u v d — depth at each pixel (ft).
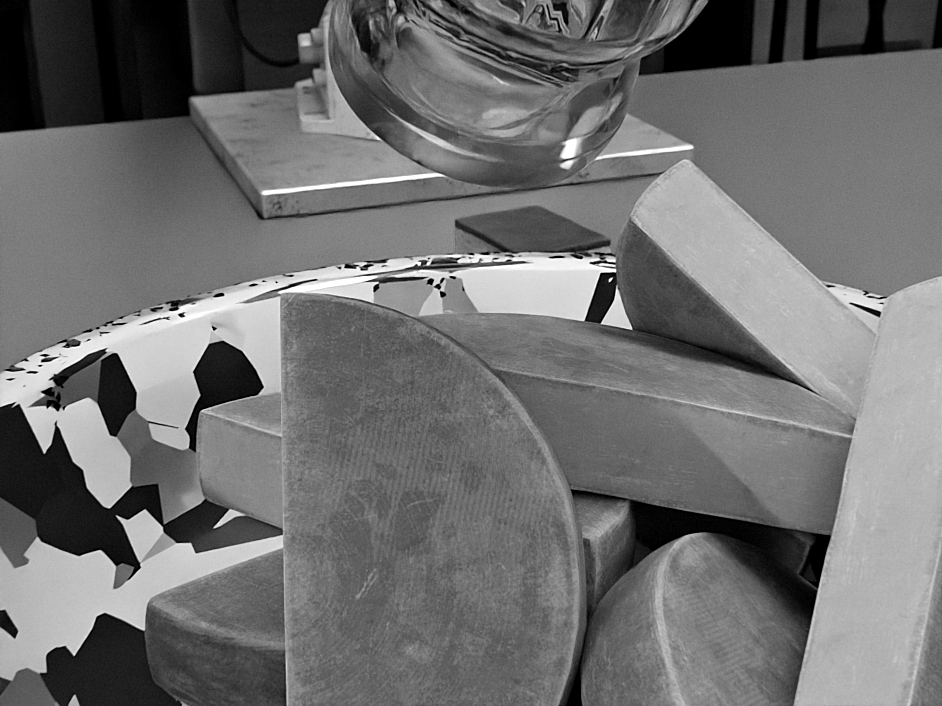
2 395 1.369
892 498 1.066
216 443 1.369
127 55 8.435
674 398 1.172
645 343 1.336
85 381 1.455
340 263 2.705
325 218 2.981
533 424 1.072
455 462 1.066
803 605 1.218
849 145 3.456
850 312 1.330
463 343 1.233
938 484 1.046
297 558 1.061
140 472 1.489
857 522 1.073
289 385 1.086
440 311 1.698
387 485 1.066
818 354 1.306
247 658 1.164
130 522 1.454
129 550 1.435
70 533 1.378
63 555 1.356
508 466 1.064
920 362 1.146
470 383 1.078
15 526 1.311
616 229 2.868
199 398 1.564
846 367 1.307
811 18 10.882
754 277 1.320
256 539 1.527
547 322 1.351
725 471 1.179
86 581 1.365
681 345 1.359
